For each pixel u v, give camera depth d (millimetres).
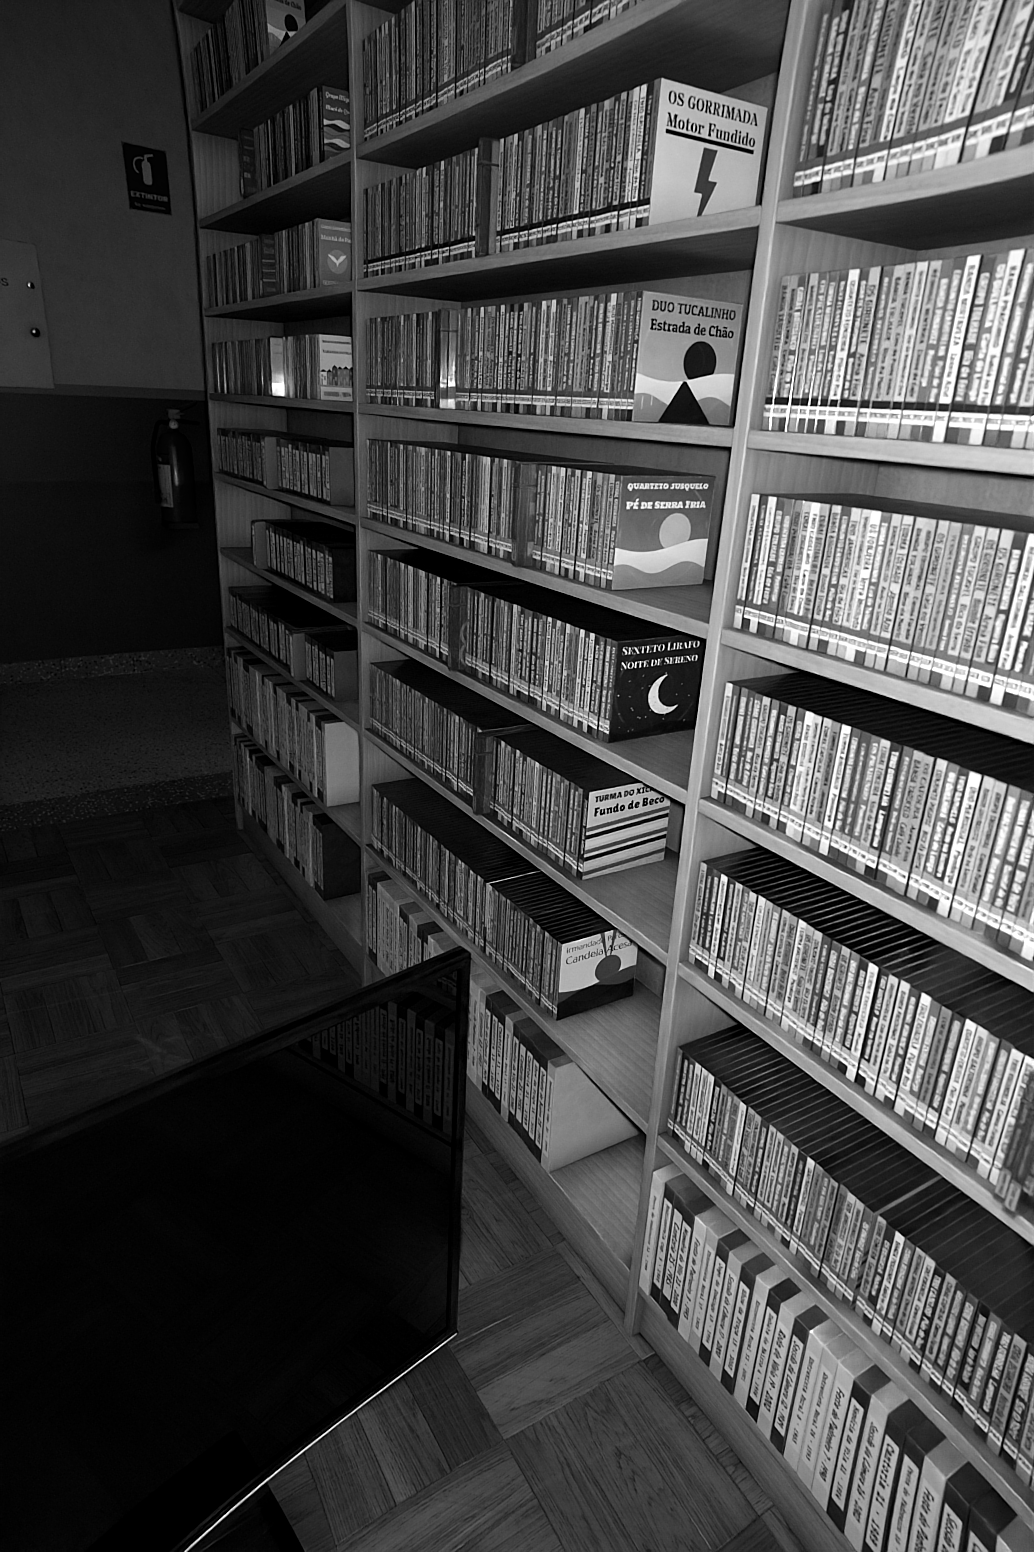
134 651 4071
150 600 4035
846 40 742
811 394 814
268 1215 936
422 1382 1211
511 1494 1094
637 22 904
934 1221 893
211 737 3394
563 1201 1418
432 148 1357
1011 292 658
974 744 804
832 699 912
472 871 1503
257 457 2086
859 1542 973
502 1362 1242
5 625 3780
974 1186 784
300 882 2310
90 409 3680
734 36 921
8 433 3566
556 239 1080
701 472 1185
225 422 2310
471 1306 1316
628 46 950
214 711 3669
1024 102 642
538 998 1386
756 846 1074
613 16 952
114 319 3619
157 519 3942
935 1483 871
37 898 2285
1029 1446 803
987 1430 831
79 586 3873
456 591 1374
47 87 3320
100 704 3678
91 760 3131
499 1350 1257
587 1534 1063
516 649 1293
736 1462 1141
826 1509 1004
